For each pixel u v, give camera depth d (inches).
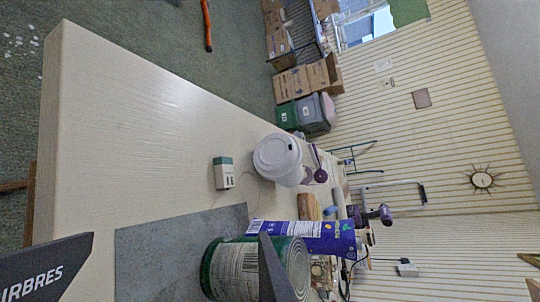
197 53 62.38
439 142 95.57
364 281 44.73
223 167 11.46
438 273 43.79
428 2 102.74
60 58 6.49
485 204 86.61
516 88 78.16
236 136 14.45
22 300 2.78
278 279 2.05
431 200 94.94
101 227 6.50
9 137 25.99
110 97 7.52
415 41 103.74
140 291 7.09
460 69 94.55
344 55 119.32
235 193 13.04
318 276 18.67
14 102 26.96
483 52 91.43
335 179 48.29
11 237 24.57
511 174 83.94
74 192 6.09
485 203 86.64
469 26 94.51
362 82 113.45
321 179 30.20
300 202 22.42
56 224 5.63
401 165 101.55
